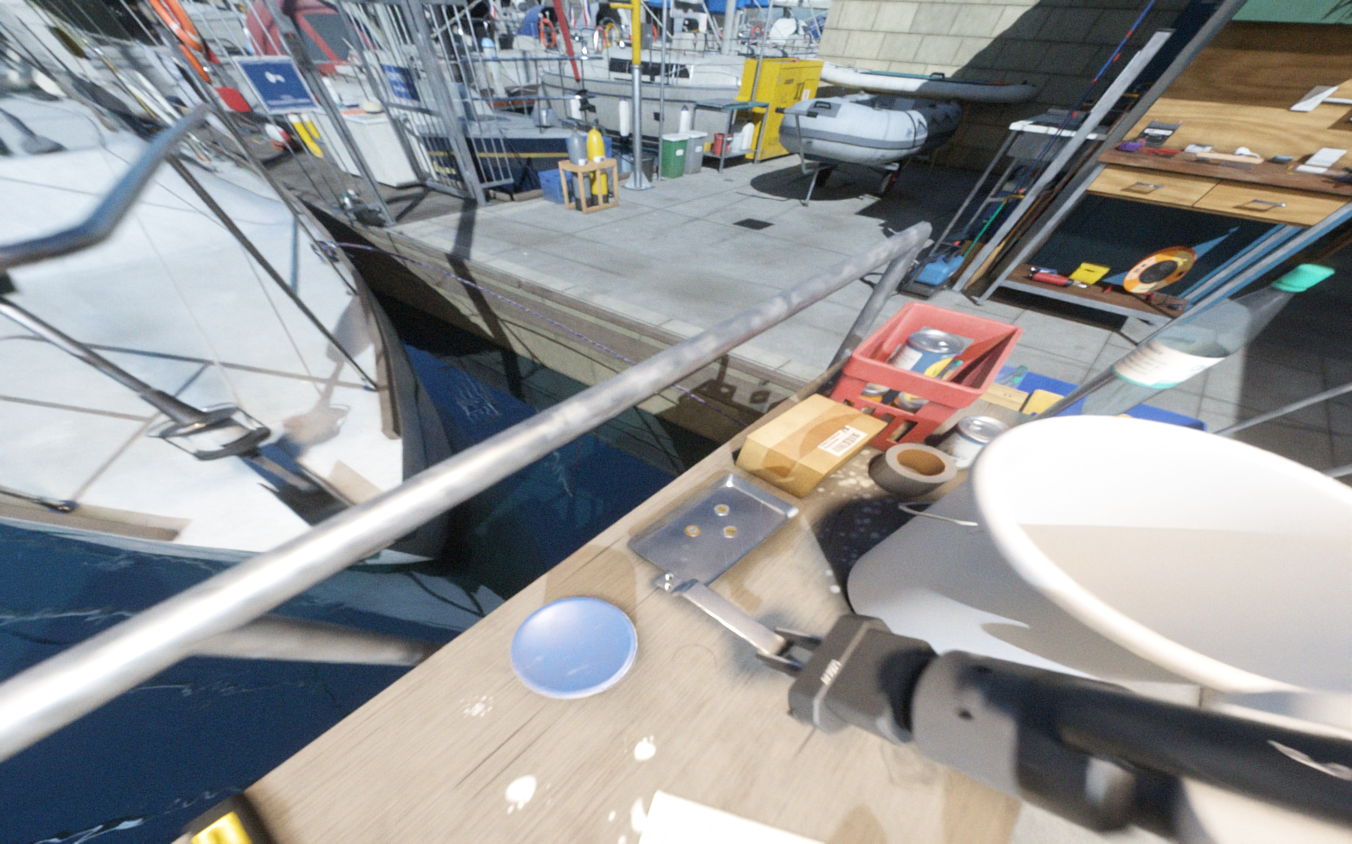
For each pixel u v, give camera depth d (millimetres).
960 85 4355
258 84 2449
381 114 3613
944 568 309
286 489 989
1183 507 330
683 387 2553
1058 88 4396
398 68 3066
